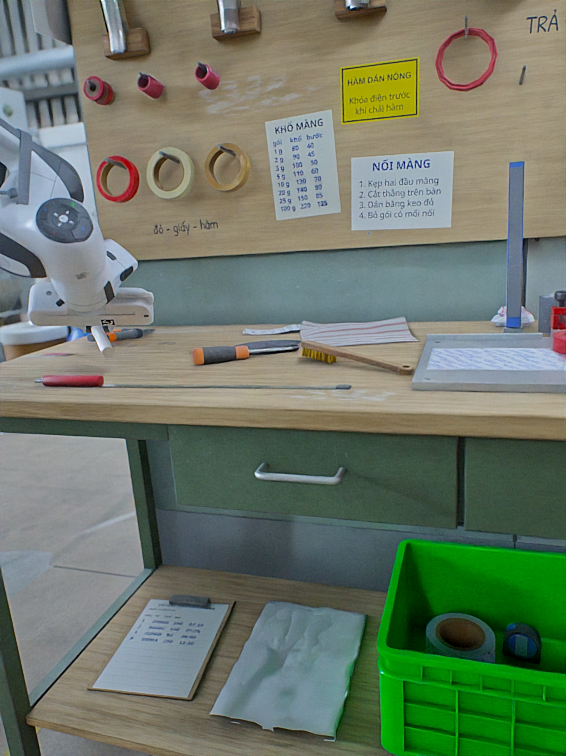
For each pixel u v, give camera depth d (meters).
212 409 0.784
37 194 0.807
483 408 0.694
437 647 1.083
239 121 1.288
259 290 1.397
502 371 0.802
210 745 1.060
